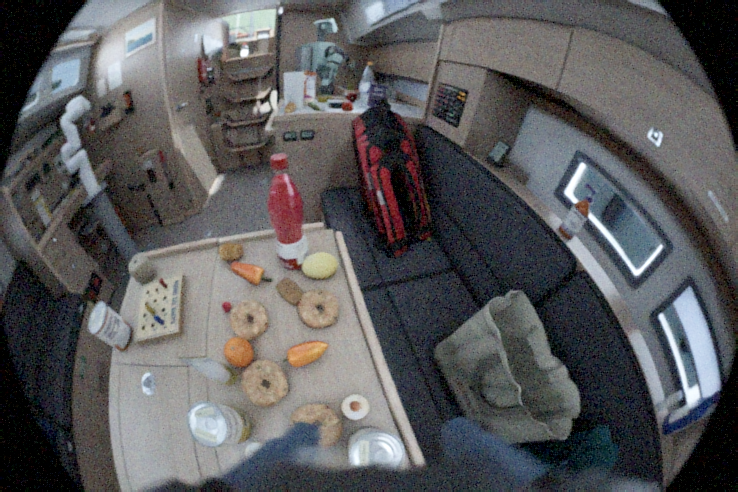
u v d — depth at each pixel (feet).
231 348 1.019
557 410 1.096
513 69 1.606
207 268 1.562
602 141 1.541
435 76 2.988
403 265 3.042
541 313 1.853
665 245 0.863
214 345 1.156
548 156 2.569
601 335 1.127
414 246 3.306
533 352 1.514
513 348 1.776
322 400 1.084
